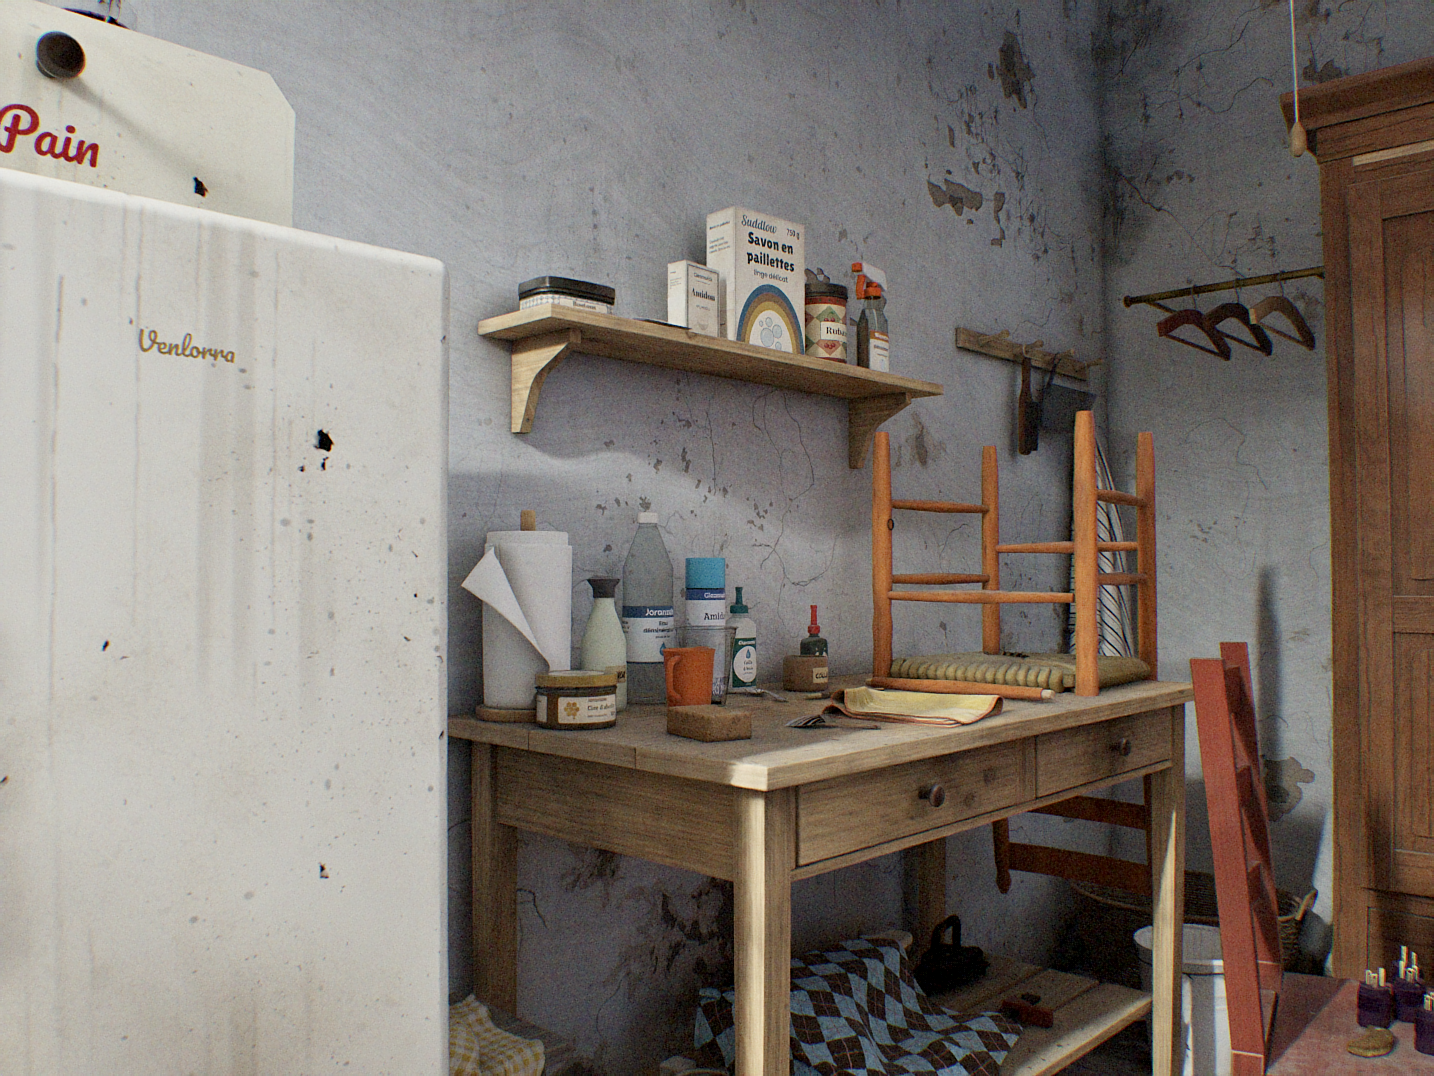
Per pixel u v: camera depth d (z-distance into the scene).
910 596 2.076
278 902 0.806
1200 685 1.270
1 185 0.687
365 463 0.864
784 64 2.180
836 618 2.251
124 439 0.739
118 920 0.728
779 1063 1.232
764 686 2.021
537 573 1.549
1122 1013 1.950
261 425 0.806
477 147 1.673
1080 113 3.069
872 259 2.362
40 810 0.697
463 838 1.629
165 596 0.756
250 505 0.799
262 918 0.797
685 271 1.822
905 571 2.419
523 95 1.734
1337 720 2.238
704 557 1.818
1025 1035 1.864
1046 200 2.905
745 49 2.102
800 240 1.998
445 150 1.634
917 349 2.468
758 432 2.101
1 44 0.809
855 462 2.275
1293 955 2.516
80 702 0.716
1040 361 2.827
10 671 0.687
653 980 1.883
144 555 0.746
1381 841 2.155
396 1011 0.870
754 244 1.923
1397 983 1.364
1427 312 2.122
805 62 2.226
